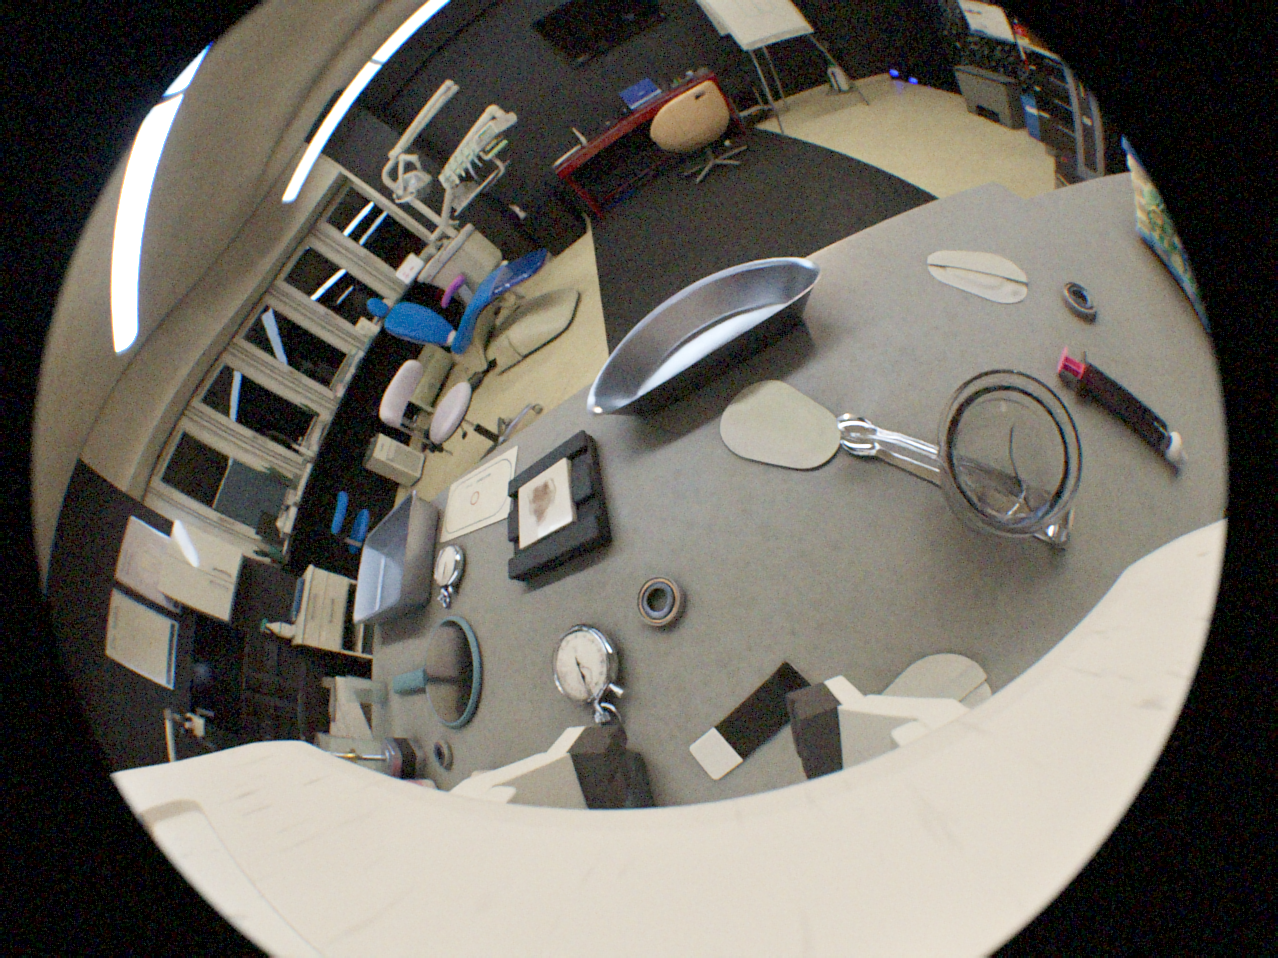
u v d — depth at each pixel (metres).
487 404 2.687
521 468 0.359
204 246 1.056
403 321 2.472
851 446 0.174
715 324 0.273
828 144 1.597
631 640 0.210
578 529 0.250
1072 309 0.089
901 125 1.243
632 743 0.179
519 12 1.208
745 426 0.219
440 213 2.650
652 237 2.272
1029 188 0.597
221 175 0.695
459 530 0.390
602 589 0.239
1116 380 0.064
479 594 0.322
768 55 1.704
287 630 1.519
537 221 2.939
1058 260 0.096
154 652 0.571
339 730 0.536
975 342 0.141
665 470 0.248
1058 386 0.098
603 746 0.065
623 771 0.069
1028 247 0.115
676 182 2.546
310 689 1.360
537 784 0.055
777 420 0.207
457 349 2.540
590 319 2.238
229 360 1.841
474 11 1.037
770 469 0.201
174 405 1.180
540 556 0.263
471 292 2.718
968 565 0.116
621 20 1.406
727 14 1.095
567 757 0.062
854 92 1.712
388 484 3.037
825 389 0.197
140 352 0.761
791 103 2.171
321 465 2.462
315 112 1.164
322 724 1.466
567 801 0.057
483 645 0.291
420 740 0.297
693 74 1.944
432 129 2.100
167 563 0.819
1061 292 0.096
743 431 0.219
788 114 2.112
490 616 0.300
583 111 2.297
